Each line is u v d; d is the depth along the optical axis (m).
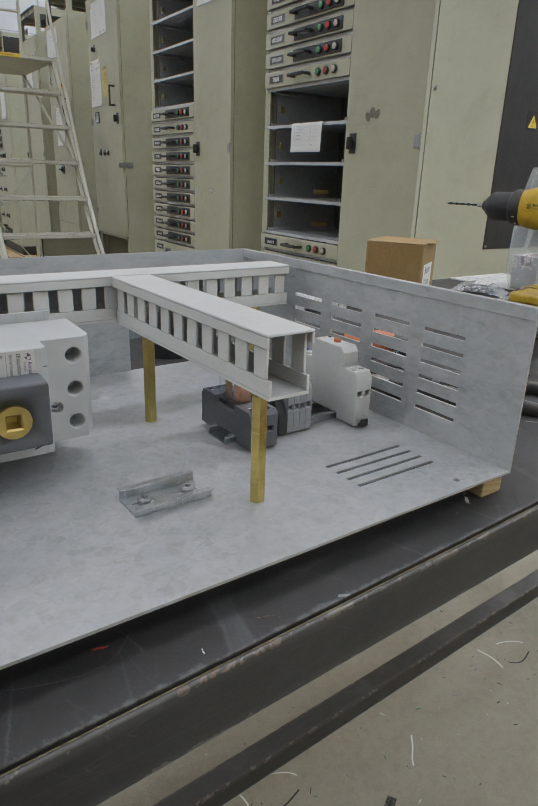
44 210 6.101
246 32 2.908
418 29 1.981
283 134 2.825
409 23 2.007
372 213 2.293
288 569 0.384
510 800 1.154
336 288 0.607
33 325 0.449
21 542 0.366
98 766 0.275
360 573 0.382
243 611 0.345
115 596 0.323
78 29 4.787
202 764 1.203
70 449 0.490
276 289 0.635
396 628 0.396
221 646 0.319
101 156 4.543
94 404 0.587
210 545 0.370
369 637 0.380
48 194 5.909
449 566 0.414
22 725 0.269
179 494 0.428
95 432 0.524
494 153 2.253
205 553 0.362
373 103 2.198
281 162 2.741
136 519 0.395
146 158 4.296
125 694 0.287
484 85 2.124
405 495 0.437
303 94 2.817
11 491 0.423
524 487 0.499
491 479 0.469
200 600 0.353
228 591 0.361
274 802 1.135
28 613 0.308
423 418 0.544
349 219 2.404
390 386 0.570
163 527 0.387
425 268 1.280
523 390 0.458
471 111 2.128
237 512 0.408
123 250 5.014
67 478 0.444
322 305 0.629
